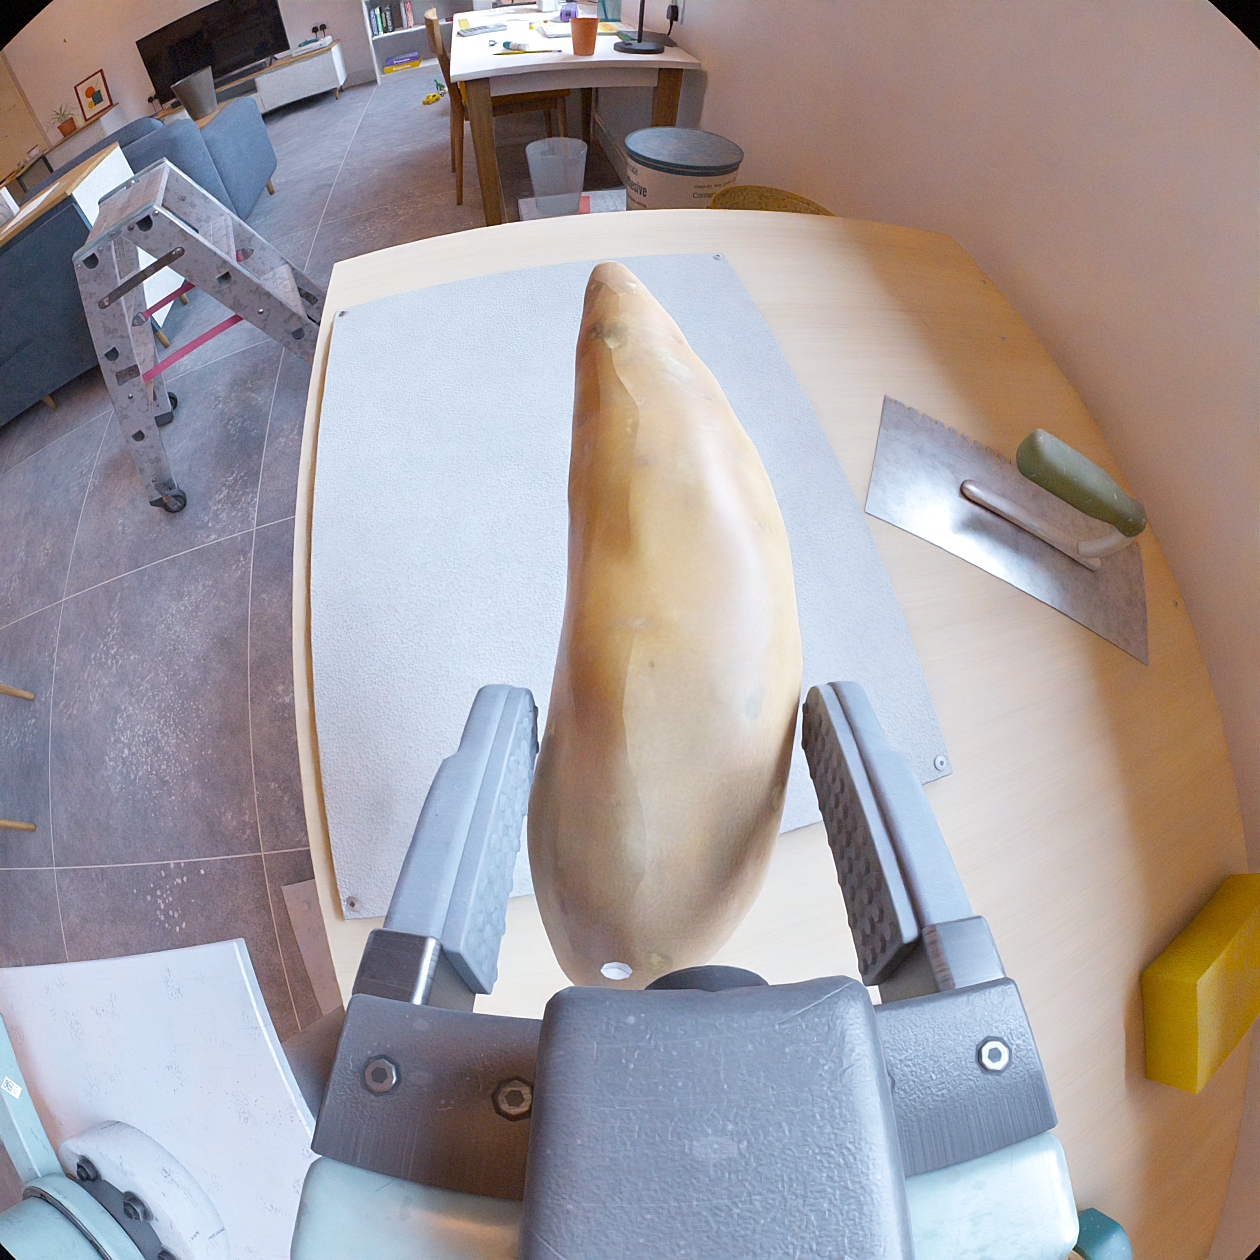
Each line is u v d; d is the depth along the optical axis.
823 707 0.100
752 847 0.102
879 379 0.367
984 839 0.265
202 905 0.892
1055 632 0.309
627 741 0.095
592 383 0.112
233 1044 0.221
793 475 0.315
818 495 0.312
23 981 0.199
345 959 0.230
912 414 0.357
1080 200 0.304
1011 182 0.372
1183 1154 0.170
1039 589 0.318
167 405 1.227
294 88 2.042
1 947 0.734
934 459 0.344
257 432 1.268
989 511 0.334
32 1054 0.178
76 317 1.018
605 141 1.789
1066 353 0.413
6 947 0.739
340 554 0.284
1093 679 0.301
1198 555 0.324
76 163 0.774
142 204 0.574
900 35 0.369
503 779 0.088
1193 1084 0.160
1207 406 0.272
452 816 0.079
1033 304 0.429
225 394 1.315
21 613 1.054
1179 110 0.145
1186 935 0.233
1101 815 0.271
